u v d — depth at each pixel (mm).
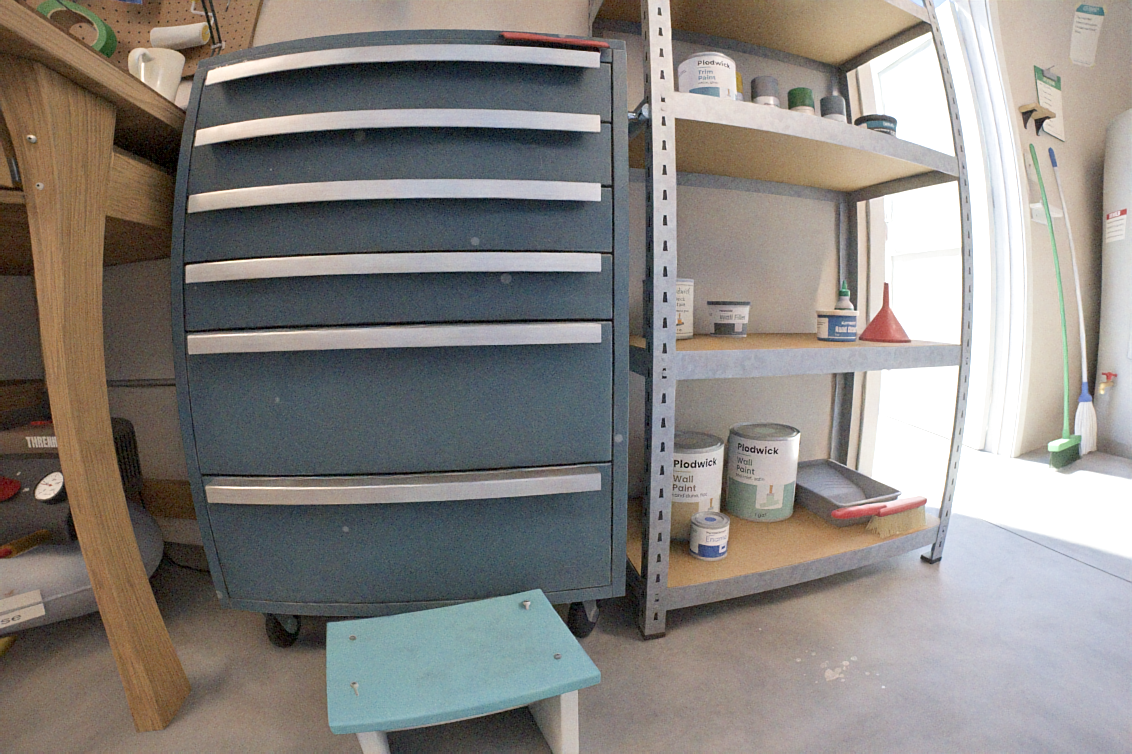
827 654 715
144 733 435
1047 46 1460
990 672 545
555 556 707
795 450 1044
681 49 1130
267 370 595
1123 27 1546
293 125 536
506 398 666
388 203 605
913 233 2141
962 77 1565
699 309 1215
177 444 983
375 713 417
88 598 524
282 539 621
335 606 647
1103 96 1577
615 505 717
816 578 871
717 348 787
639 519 1085
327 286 601
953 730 459
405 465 648
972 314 888
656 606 796
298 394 608
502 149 627
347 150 585
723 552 893
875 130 835
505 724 602
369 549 649
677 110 712
